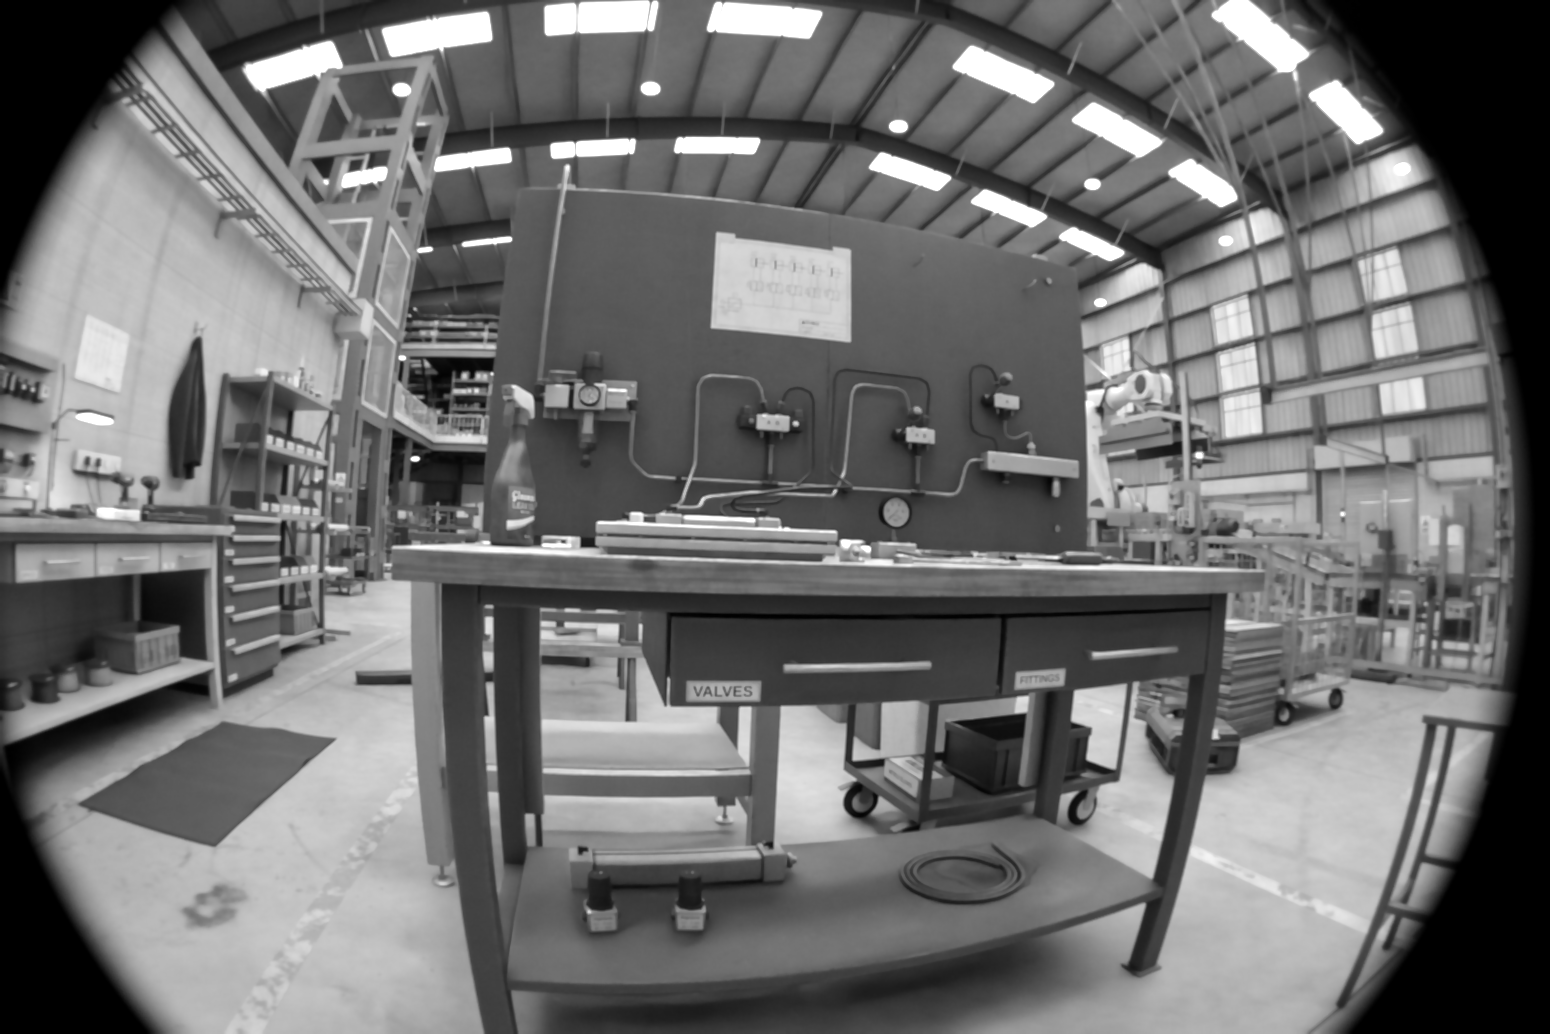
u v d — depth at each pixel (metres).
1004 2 11.221
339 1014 0.862
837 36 13.348
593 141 16.159
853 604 0.951
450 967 1.126
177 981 0.740
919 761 2.093
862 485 1.487
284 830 1.562
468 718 0.840
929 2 11.607
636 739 1.885
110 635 1.982
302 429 4.831
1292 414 14.850
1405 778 1.710
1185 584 1.005
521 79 13.758
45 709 1.311
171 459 2.877
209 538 2.521
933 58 13.954
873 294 1.500
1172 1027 0.864
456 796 0.833
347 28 9.103
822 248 1.477
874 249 1.503
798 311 1.463
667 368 1.406
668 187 21.144
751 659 0.916
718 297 1.428
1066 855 1.314
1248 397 16.545
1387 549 3.557
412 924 1.262
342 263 5.171
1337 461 12.740
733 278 1.435
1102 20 10.715
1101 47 11.622
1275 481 15.419
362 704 3.105
